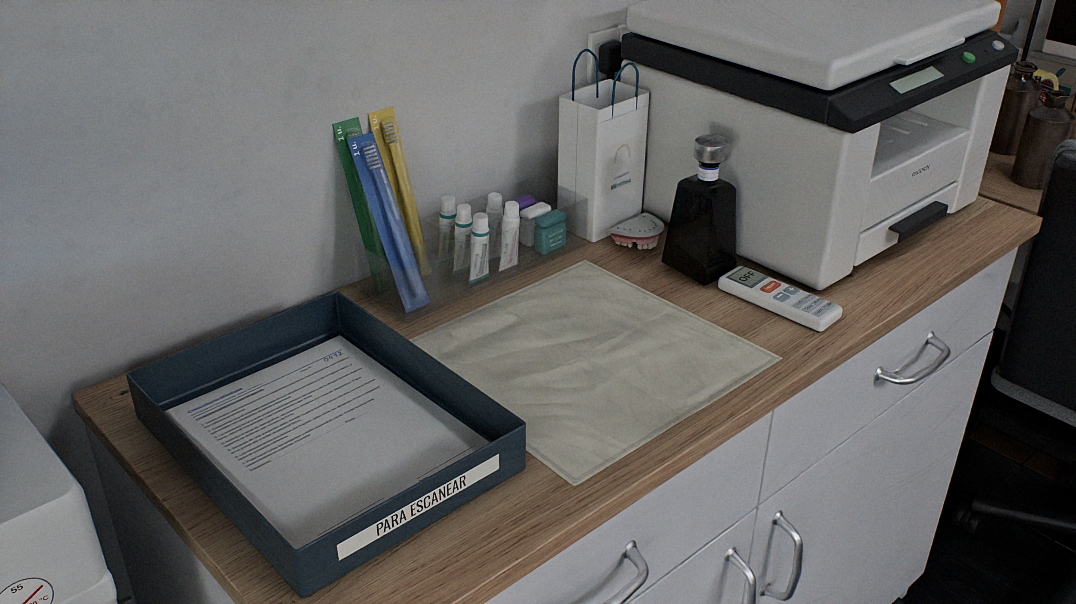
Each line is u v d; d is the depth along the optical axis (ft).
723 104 4.130
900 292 4.140
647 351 3.756
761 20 4.142
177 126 3.431
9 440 2.586
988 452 7.341
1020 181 5.420
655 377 3.614
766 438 3.795
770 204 4.129
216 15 3.369
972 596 6.172
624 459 3.233
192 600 3.267
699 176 4.047
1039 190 5.384
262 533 2.780
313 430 3.312
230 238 3.745
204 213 3.631
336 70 3.769
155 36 3.259
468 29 4.115
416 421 3.356
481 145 4.418
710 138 4.006
